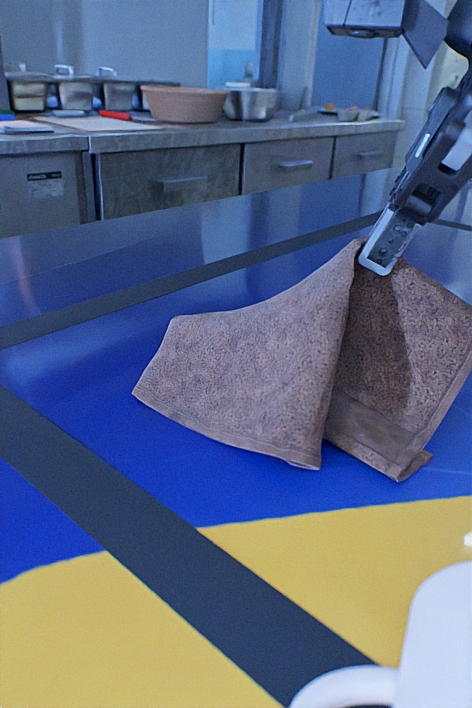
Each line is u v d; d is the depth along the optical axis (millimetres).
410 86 3311
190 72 2713
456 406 383
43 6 2038
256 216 862
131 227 760
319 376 313
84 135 1168
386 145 2275
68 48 2171
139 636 214
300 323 333
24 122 1226
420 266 674
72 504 276
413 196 292
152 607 226
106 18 2256
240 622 222
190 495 287
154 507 277
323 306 327
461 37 266
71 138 1145
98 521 267
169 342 394
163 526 266
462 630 158
